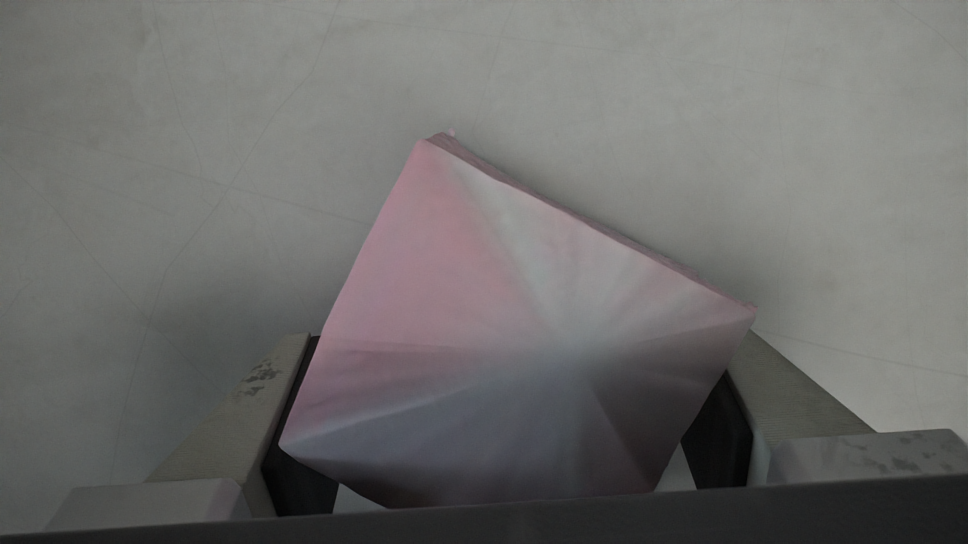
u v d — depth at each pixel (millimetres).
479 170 68
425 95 102
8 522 112
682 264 99
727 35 99
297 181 104
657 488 107
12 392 110
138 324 108
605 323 69
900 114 100
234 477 70
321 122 103
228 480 66
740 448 73
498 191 68
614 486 72
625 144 102
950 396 104
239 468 71
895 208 101
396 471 73
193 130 104
